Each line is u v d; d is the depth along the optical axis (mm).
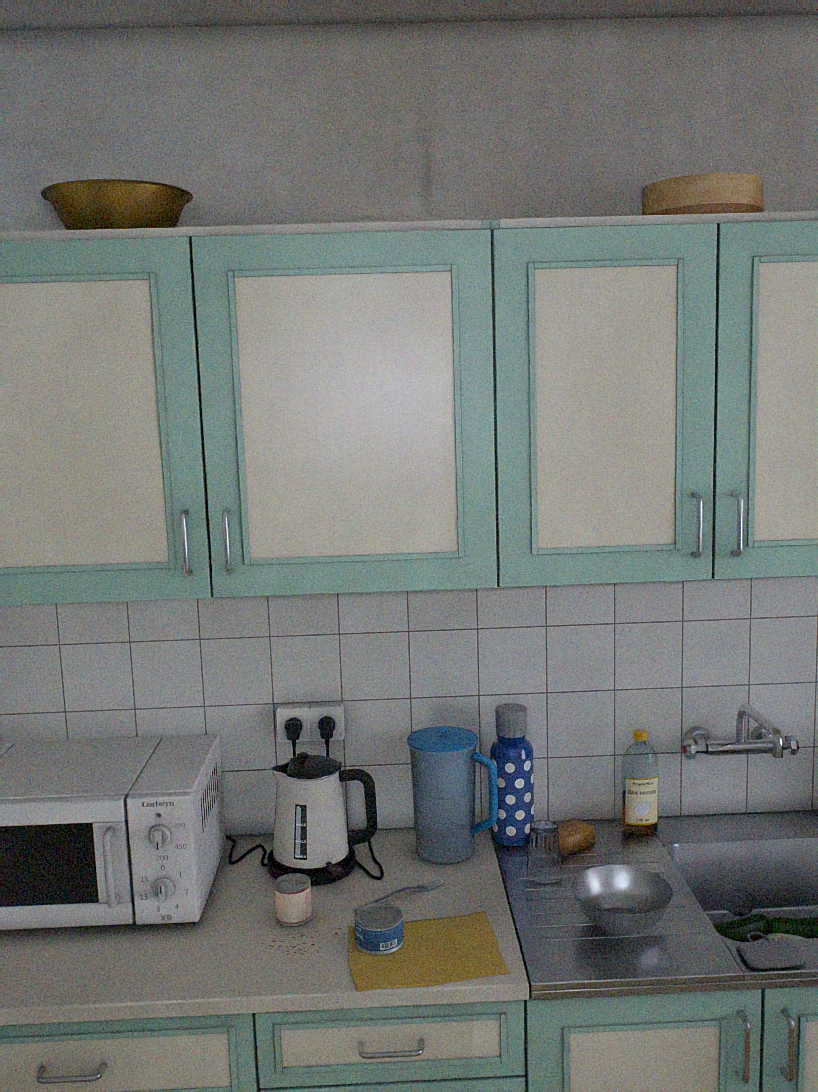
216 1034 1638
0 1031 1625
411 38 1980
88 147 1990
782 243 1754
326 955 1727
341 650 2154
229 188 2011
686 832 2157
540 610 2156
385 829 2228
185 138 1993
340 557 1807
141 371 1748
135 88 1976
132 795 1793
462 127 2008
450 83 1995
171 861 1800
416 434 1781
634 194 2040
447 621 2153
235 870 2047
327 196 2020
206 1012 1614
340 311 1745
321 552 1807
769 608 2173
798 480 1818
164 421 1760
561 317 1759
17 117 1977
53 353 1739
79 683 2145
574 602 2156
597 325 1763
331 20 1951
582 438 1793
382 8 1898
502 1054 1658
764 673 2195
